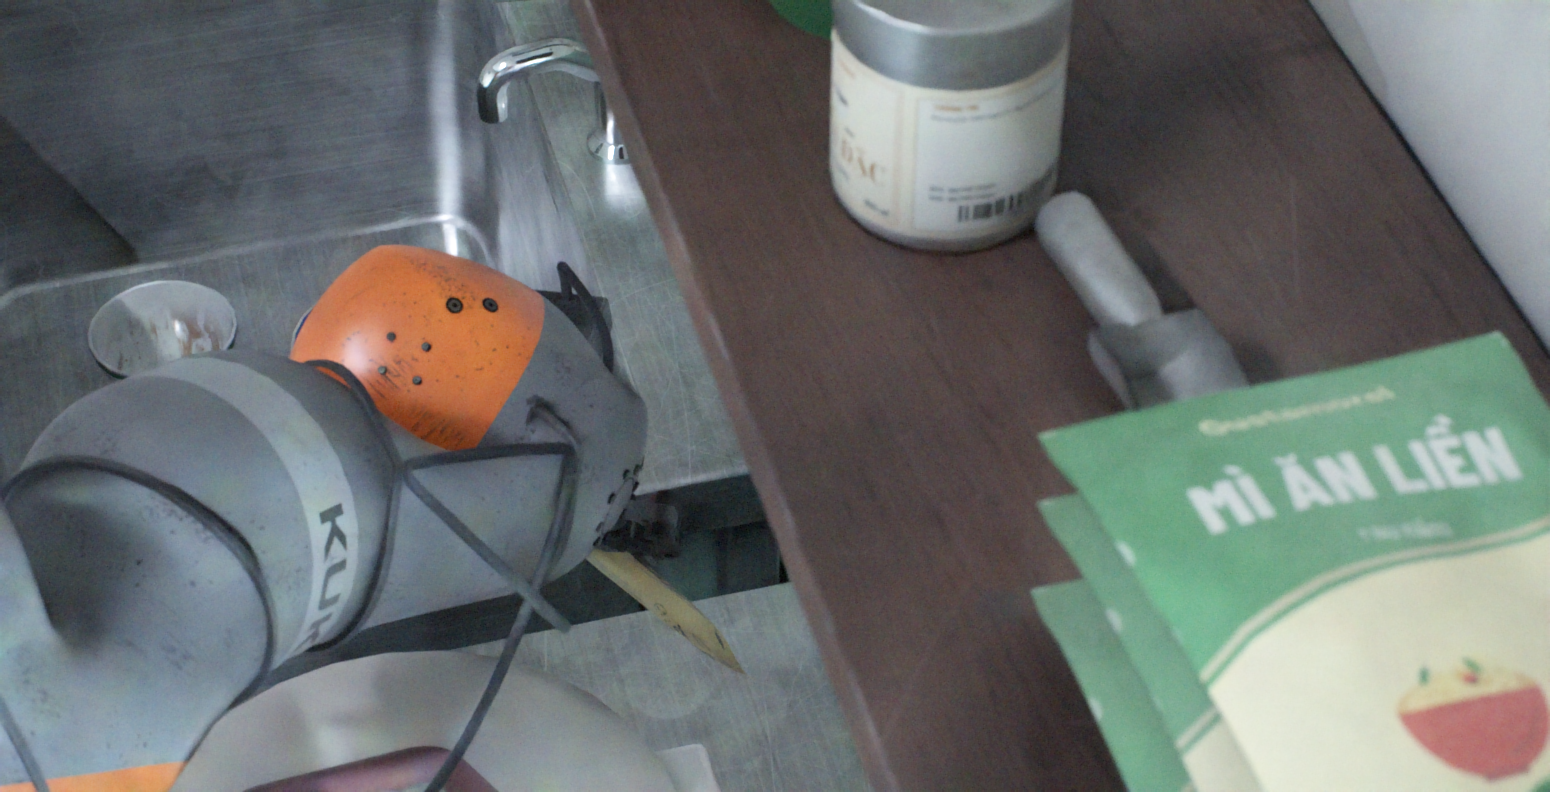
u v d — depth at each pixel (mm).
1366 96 999
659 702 1798
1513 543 720
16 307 2476
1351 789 657
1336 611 685
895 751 793
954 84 893
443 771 1330
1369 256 940
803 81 1002
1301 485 727
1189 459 736
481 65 2430
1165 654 731
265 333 2456
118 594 1165
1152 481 730
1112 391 894
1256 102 996
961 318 917
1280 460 735
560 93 2227
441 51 2455
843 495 861
